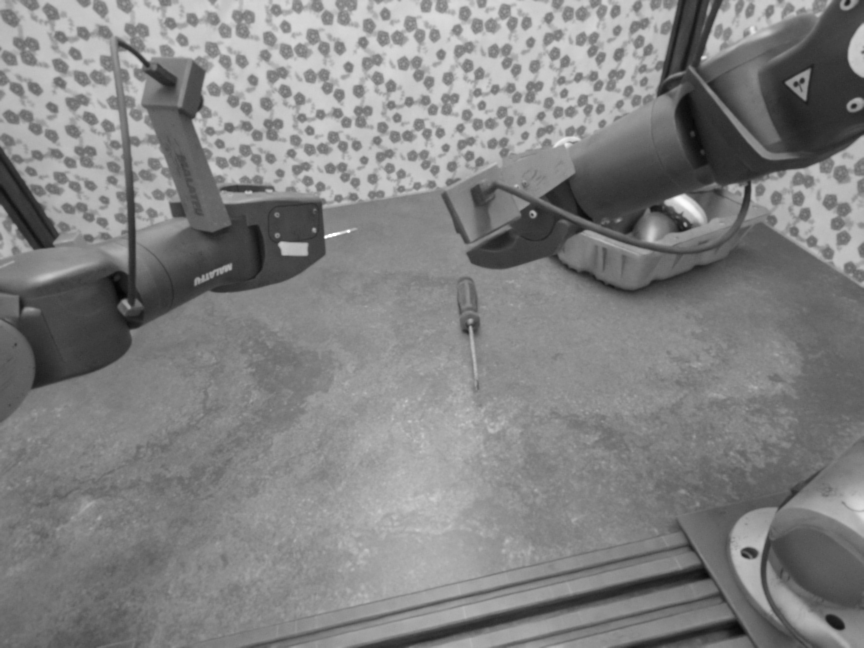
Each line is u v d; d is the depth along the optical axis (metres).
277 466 0.541
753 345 0.619
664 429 0.534
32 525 0.510
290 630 0.385
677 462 0.502
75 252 0.302
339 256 0.872
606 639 0.362
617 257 0.675
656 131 0.290
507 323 0.693
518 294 0.742
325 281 0.815
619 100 0.991
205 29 0.789
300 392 0.624
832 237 0.718
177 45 0.796
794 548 0.301
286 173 0.964
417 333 0.693
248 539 0.478
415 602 0.393
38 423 0.622
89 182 0.907
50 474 0.559
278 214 0.422
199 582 0.450
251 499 0.512
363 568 0.447
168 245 0.353
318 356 0.674
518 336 0.670
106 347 0.309
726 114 0.253
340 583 0.439
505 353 0.647
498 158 1.025
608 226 0.801
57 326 0.285
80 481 0.548
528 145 1.018
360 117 0.921
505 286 0.761
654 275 0.718
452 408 0.583
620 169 0.313
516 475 0.507
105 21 0.759
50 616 0.438
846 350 0.600
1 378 0.252
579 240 0.725
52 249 0.306
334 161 0.966
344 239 0.918
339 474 0.526
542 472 0.507
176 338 0.731
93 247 0.320
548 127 1.001
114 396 0.647
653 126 0.291
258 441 0.570
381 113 0.923
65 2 0.735
